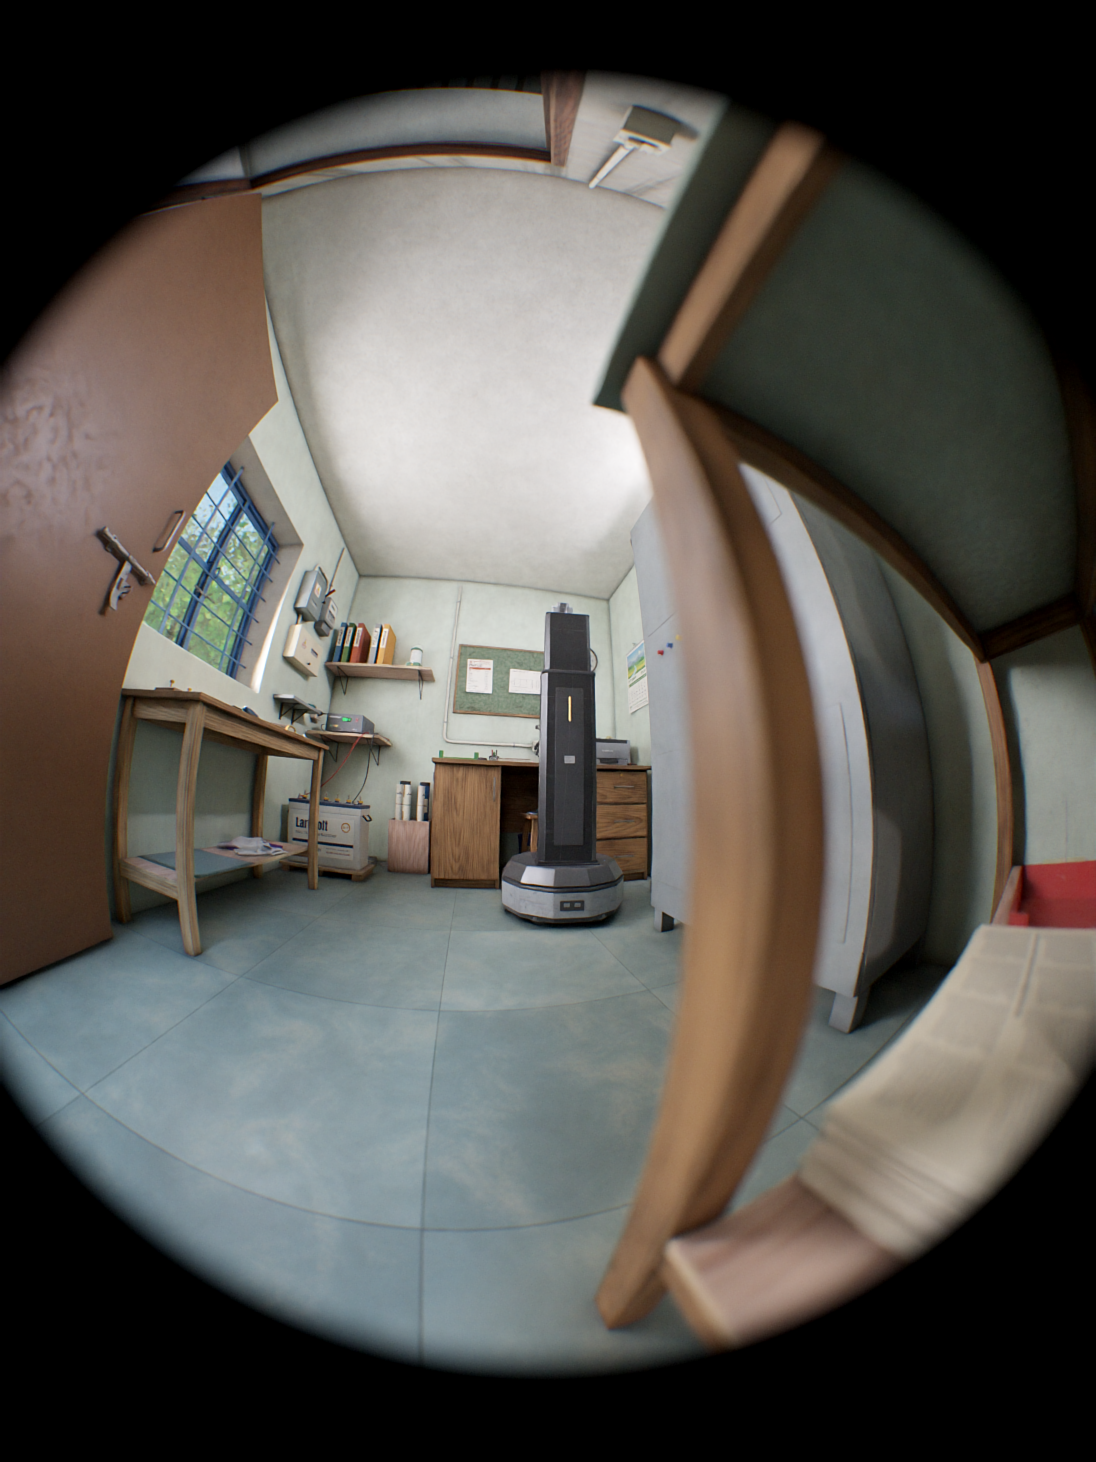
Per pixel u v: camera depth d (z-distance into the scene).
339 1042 0.423
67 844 0.245
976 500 0.134
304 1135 0.176
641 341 0.145
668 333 0.130
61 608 0.218
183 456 0.454
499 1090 0.379
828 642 0.563
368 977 0.713
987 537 0.164
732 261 0.053
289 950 0.733
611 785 2.082
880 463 0.176
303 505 1.505
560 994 0.737
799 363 0.123
